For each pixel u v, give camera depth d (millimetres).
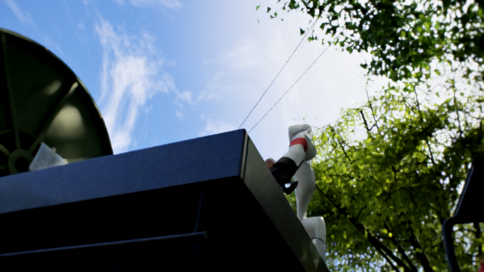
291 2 9340
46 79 3857
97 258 1228
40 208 910
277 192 937
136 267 786
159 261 774
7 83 3391
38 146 3619
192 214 965
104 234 1095
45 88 3825
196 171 791
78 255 1224
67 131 3979
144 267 778
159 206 951
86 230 1087
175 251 1135
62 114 3960
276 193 929
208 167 785
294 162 1370
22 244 1201
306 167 1737
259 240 1035
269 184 894
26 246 1209
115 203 960
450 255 3204
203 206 752
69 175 944
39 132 3621
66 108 4024
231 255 829
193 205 933
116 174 880
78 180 919
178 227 1023
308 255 1091
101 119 4373
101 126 4436
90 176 911
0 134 3254
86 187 891
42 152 3567
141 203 949
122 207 972
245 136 809
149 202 942
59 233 1118
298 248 1013
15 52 3587
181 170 809
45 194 933
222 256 768
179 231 1039
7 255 865
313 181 1723
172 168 823
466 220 3367
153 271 764
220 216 960
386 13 8894
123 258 1209
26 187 980
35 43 3728
